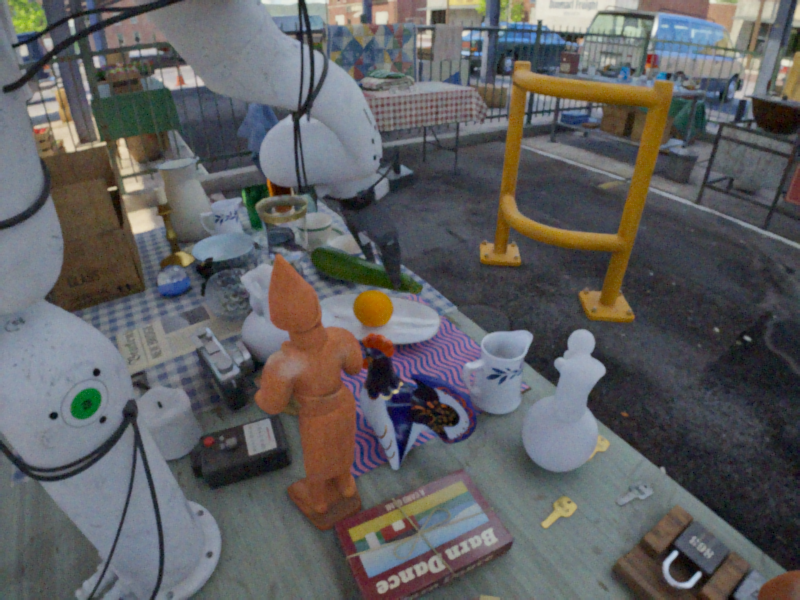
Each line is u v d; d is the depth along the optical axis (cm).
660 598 37.2
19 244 21.9
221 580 41.5
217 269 85.9
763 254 266.0
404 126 335.4
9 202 20.8
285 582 41.7
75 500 29.6
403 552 41.5
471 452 55.4
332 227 110.2
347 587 41.4
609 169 414.5
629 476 51.4
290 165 48.2
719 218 316.1
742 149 296.4
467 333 76.2
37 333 25.4
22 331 25.4
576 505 48.6
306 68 38.0
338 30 339.8
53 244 24.4
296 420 60.1
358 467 53.5
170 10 28.7
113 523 32.2
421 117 340.1
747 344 188.6
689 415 154.8
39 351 24.6
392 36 365.9
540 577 41.8
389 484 51.6
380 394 52.1
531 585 41.2
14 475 50.0
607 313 205.4
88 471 28.7
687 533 42.0
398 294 86.8
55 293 78.8
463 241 278.5
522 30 453.2
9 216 21.0
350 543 42.3
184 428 53.2
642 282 235.8
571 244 194.7
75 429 26.4
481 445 56.3
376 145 47.5
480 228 295.2
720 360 180.0
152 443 35.8
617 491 49.8
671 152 381.9
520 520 47.3
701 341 191.5
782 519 116.2
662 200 345.4
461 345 73.3
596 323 204.6
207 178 356.3
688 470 134.8
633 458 53.6
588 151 471.2
